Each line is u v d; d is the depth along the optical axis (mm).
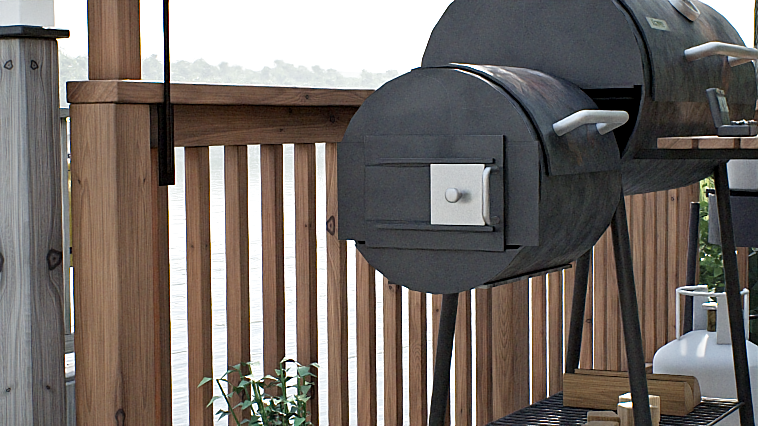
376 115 2509
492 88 2410
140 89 2340
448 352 2958
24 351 2286
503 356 3715
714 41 3168
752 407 3444
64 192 5472
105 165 2307
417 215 2475
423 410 3329
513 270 2485
